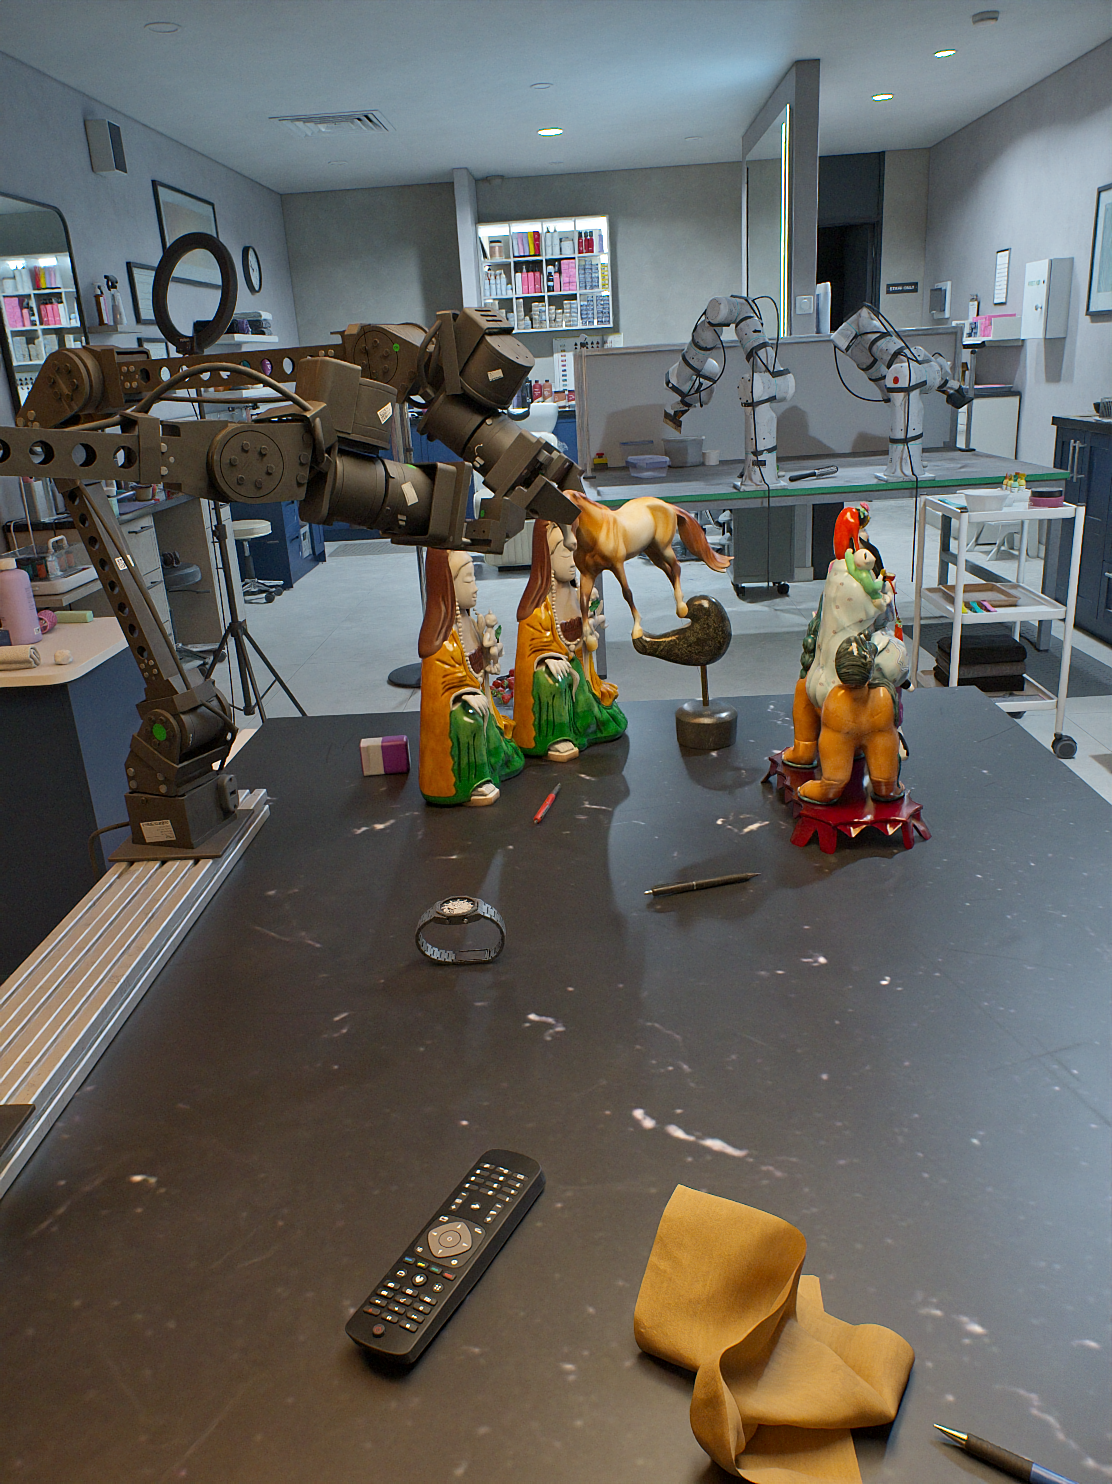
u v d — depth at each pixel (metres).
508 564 6.882
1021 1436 0.610
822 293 5.742
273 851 1.417
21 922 2.383
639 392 5.439
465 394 1.001
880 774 1.321
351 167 7.461
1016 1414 0.623
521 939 1.165
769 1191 0.798
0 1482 0.621
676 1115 0.883
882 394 4.747
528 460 0.970
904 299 8.476
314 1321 0.713
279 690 4.724
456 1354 0.683
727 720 1.666
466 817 1.484
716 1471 0.602
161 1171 0.857
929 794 1.464
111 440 0.762
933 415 5.476
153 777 1.308
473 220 8.052
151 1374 0.682
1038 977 1.039
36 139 4.668
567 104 5.987
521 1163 0.809
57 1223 0.810
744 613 5.555
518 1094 0.920
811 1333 0.677
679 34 4.782
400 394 1.008
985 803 1.426
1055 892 1.192
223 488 0.798
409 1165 0.846
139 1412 0.658
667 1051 0.964
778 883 1.250
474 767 1.505
